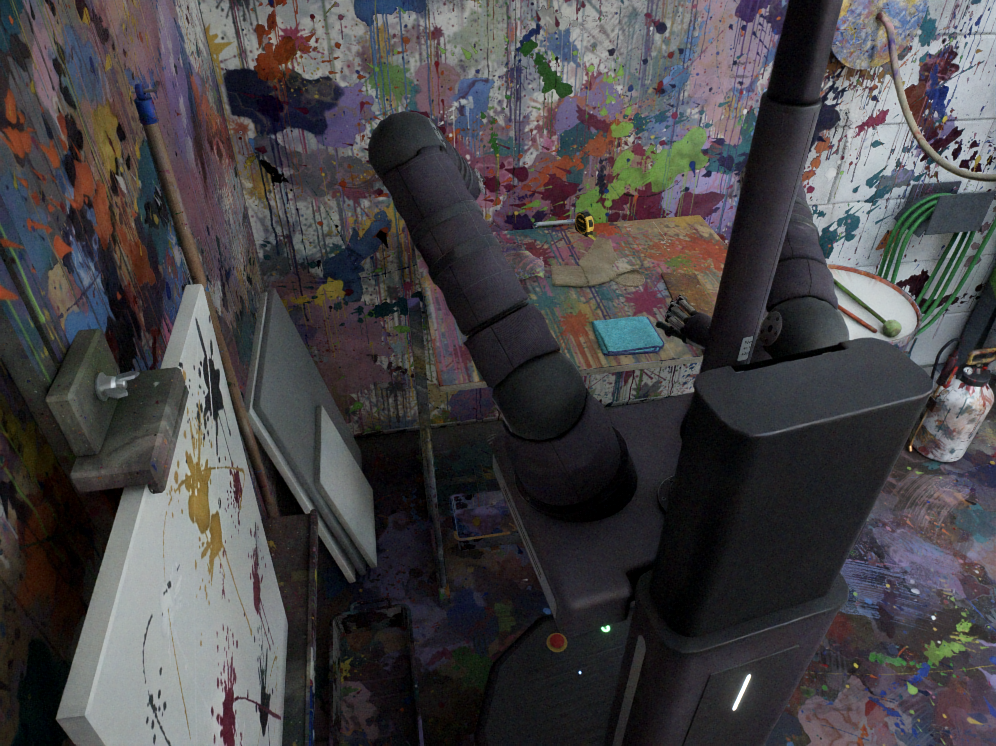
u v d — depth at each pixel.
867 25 1.820
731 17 1.802
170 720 0.574
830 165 2.137
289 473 1.718
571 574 0.878
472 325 0.844
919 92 2.034
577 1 1.713
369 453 2.425
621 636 1.619
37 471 0.597
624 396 2.582
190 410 0.714
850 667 1.822
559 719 1.471
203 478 0.744
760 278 0.716
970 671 1.809
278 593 1.163
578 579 0.872
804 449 0.648
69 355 0.559
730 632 0.825
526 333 0.834
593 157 1.977
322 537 1.878
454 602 1.975
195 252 1.203
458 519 1.948
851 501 0.737
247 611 0.910
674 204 2.118
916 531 2.165
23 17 0.655
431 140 0.873
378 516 2.212
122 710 0.477
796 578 0.808
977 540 2.136
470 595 1.993
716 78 1.896
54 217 0.680
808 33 0.574
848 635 1.893
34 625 0.564
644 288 1.755
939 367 2.785
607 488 0.935
